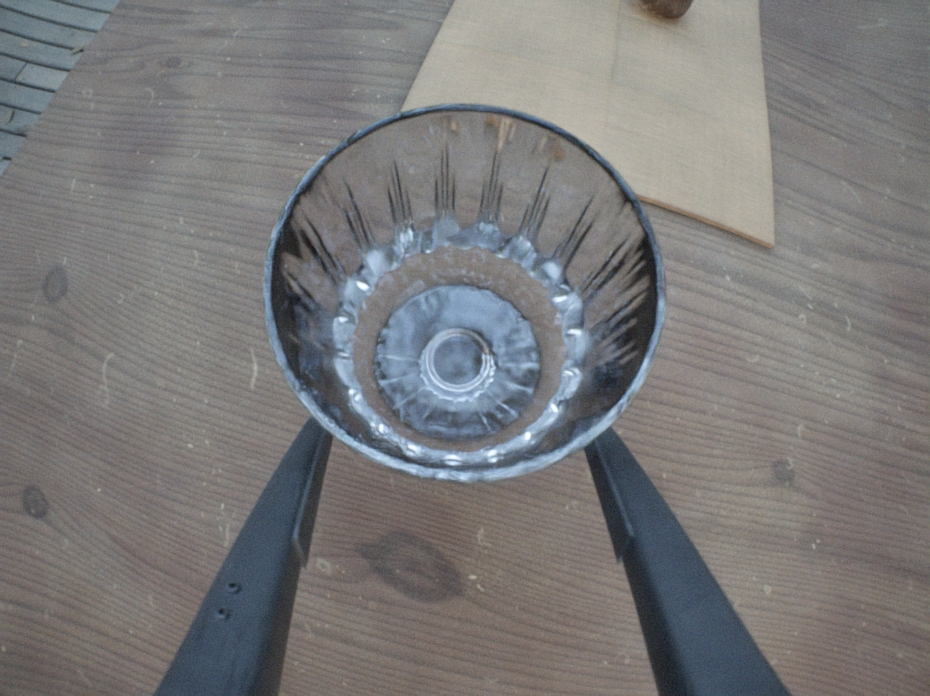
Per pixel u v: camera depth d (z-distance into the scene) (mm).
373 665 176
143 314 212
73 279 216
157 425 199
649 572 88
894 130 251
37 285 215
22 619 174
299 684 172
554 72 244
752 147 236
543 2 260
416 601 184
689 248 223
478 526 192
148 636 174
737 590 183
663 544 93
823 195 235
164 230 223
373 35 255
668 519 100
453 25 253
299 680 173
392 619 181
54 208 228
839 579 183
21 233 224
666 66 249
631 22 258
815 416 203
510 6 258
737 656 67
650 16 261
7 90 1204
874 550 186
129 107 245
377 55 251
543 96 239
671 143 234
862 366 209
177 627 176
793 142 244
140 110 244
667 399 205
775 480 196
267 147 234
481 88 239
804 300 218
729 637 71
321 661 176
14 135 1161
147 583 180
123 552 183
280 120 239
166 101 245
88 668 169
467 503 194
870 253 226
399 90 244
